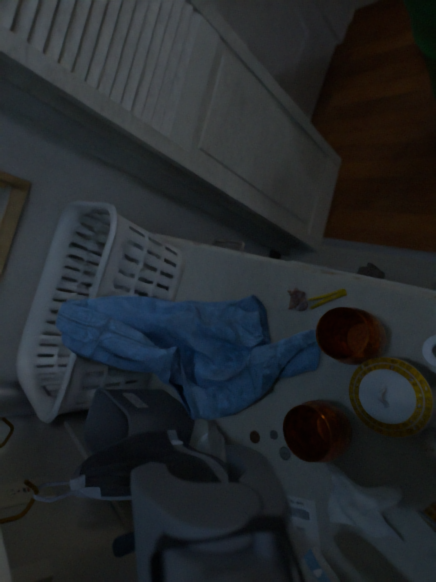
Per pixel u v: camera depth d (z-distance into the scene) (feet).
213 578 0.456
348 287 1.929
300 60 5.512
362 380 1.506
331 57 6.018
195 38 3.159
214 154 3.537
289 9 5.130
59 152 3.180
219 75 3.438
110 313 2.266
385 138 5.016
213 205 4.390
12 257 3.133
